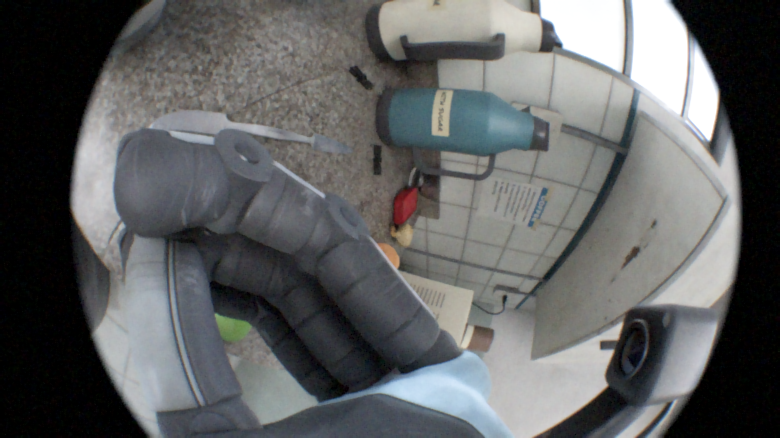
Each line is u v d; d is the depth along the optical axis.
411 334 0.055
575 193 0.391
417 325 0.057
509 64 0.283
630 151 0.220
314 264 0.063
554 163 0.376
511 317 0.873
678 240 0.077
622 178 0.259
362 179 0.313
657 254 0.127
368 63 0.246
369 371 0.061
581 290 0.373
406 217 0.460
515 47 0.180
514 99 0.329
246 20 0.070
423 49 0.188
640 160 0.187
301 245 0.053
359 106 0.259
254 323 0.070
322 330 0.062
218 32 0.054
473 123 0.252
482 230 0.623
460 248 0.729
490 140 0.259
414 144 0.323
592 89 0.220
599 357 0.330
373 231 0.384
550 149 0.360
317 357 0.061
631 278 0.188
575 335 0.321
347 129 0.249
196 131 0.076
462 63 0.322
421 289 0.522
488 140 0.259
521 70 0.280
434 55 0.193
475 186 0.523
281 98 0.143
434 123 0.274
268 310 0.069
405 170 0.479
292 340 0.069
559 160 0.365
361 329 0.057
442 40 0.199
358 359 0.061
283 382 0.679
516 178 0.452
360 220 0.077
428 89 0.280
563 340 0.367
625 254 0.225
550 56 0.229
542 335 0.507
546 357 0.424
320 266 0.059
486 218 0.582
